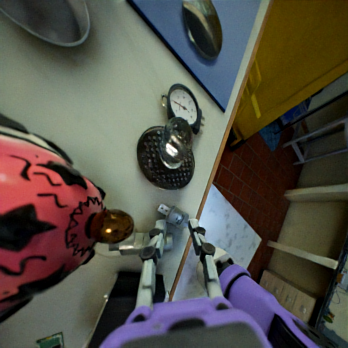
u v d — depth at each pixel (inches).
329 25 16.62
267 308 6.22
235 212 12.84
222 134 6.58
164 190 5.48
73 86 3.51
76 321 4.64
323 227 64.10
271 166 62.65
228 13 5.36
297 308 55.66
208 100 5.79
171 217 4.76
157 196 5.37
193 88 5.31
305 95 22.51
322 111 55.11
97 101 3.82
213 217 11.30
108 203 4.47
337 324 50.96
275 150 61.98
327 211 64.60
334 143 67.51
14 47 2.91
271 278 69.39
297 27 18.27
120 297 3.90
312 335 4.84
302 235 71.31
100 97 3.84
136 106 4.37
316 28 17.38
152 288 2.19
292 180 78.42
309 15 17.01
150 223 5.43
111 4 3.60
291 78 22.44
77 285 4.44
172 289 6.77
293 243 74.18
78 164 3.86
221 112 6.29
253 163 54.62
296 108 46.21
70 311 4.48
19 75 3.02
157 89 4.61
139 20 3.99
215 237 11.94
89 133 3.86
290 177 76.16
